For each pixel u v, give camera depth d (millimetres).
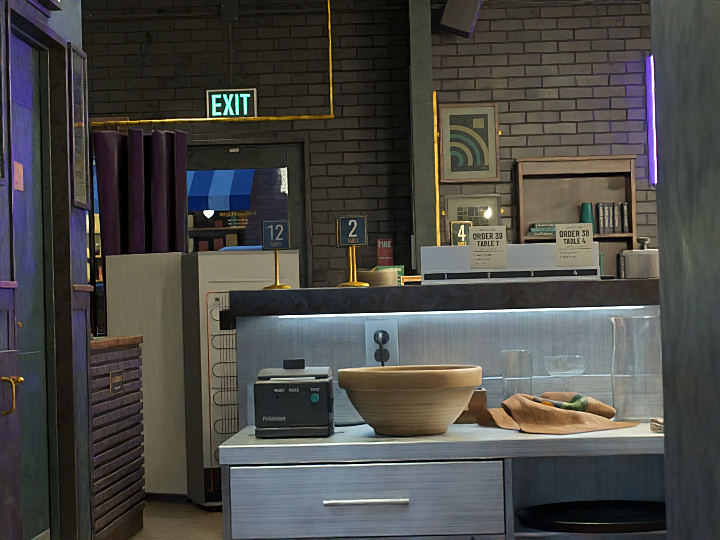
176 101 10816
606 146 10711
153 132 9501
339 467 3104
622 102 10712
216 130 10803
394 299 3542
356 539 3120
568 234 3563
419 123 9455
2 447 4827
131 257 9171
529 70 10738
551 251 3576
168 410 9031
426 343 3658
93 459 6586
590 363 3644
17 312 5801
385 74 10771
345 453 3110
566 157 10376
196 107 10811
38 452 6045
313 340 3667
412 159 9828
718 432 1053
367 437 3226
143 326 9125
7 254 5322
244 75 10803
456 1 10102
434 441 3106
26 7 5680
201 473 8573
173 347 9014
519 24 10746
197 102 10811
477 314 3655
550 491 3438
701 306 1107
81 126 6515
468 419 3514
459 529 3094
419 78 9460
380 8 10763
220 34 10814
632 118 10708
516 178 10627
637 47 10716
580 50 10729
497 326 3653
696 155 1110
